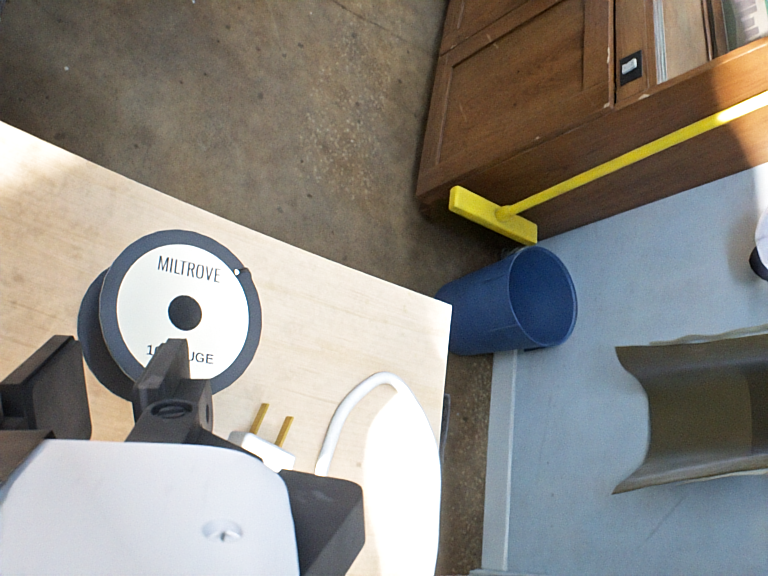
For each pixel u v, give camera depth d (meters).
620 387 1.504
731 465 1.107
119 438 0.211
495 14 1.732
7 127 0.203
